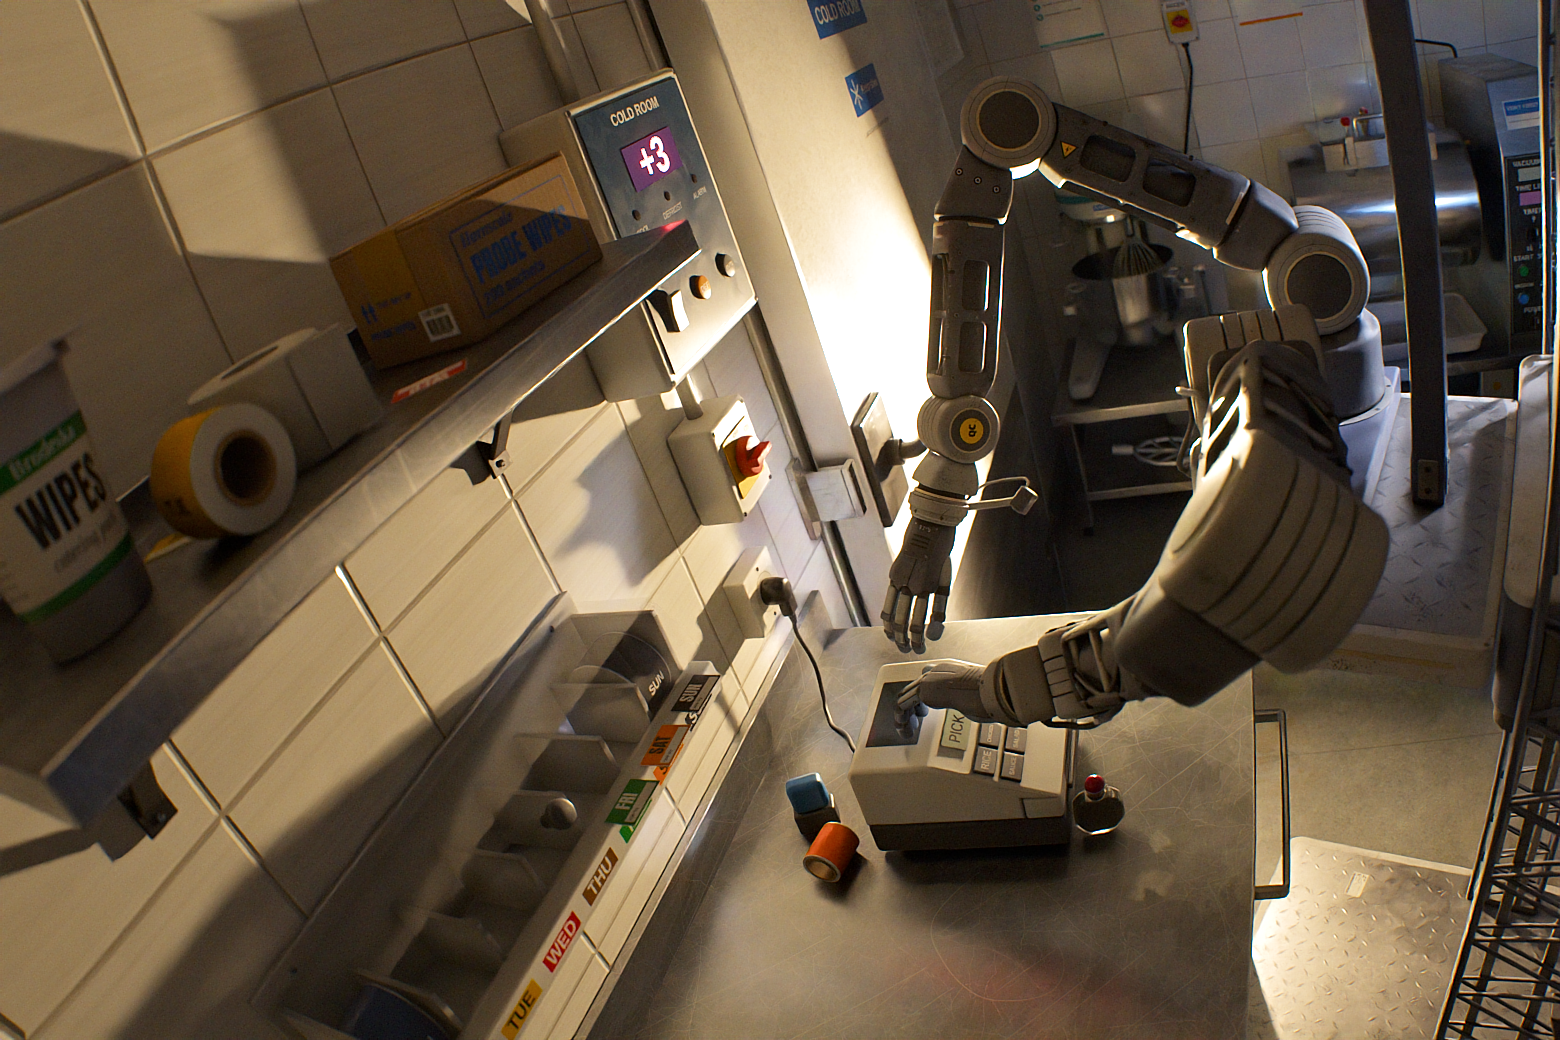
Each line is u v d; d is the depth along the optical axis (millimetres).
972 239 968
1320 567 418
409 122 780
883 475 1408
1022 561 2206
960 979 843
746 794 1151
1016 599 2120
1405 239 712
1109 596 2695
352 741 674
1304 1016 1262
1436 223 698
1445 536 776
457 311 605
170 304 564
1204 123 2739
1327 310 890
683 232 752
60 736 304
